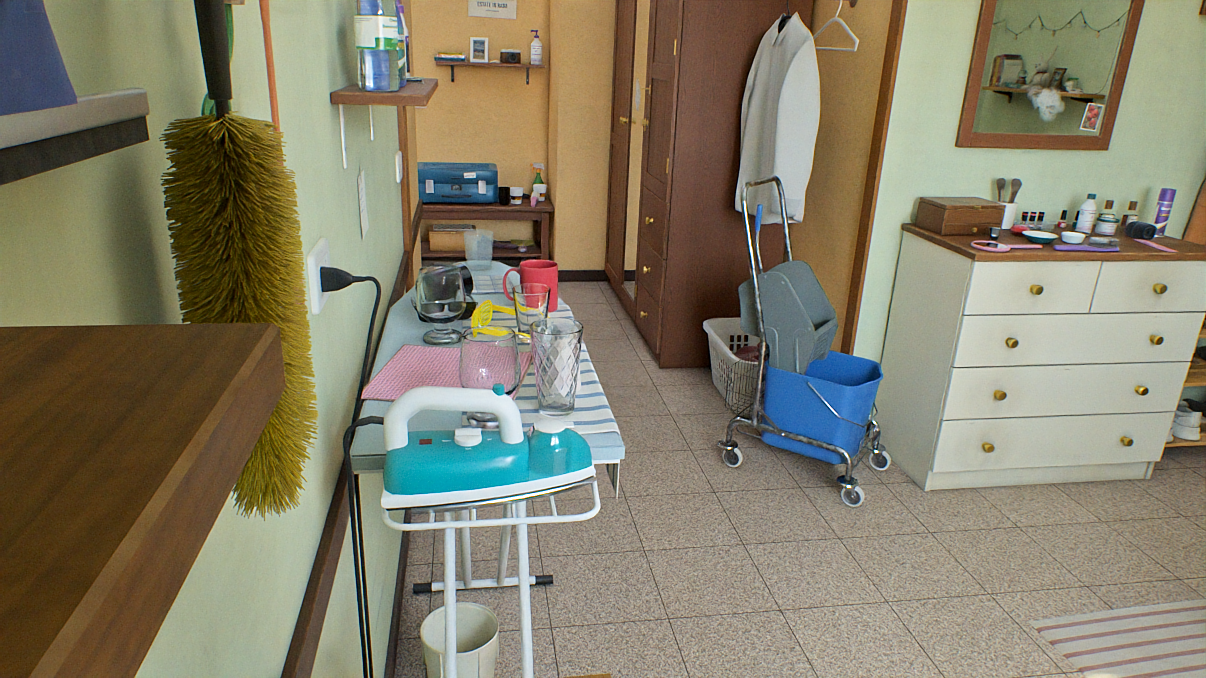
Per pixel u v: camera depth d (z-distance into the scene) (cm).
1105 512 273.0
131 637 10.6
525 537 168.7
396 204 236.7
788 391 274.4
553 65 500.0
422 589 218.4
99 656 9.7
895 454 300.4
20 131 30.1
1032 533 259.0
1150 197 305.1
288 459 55.5
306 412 55.9
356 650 139.6
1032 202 298.0
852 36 290.3
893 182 286.5
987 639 210.3
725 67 337.8
